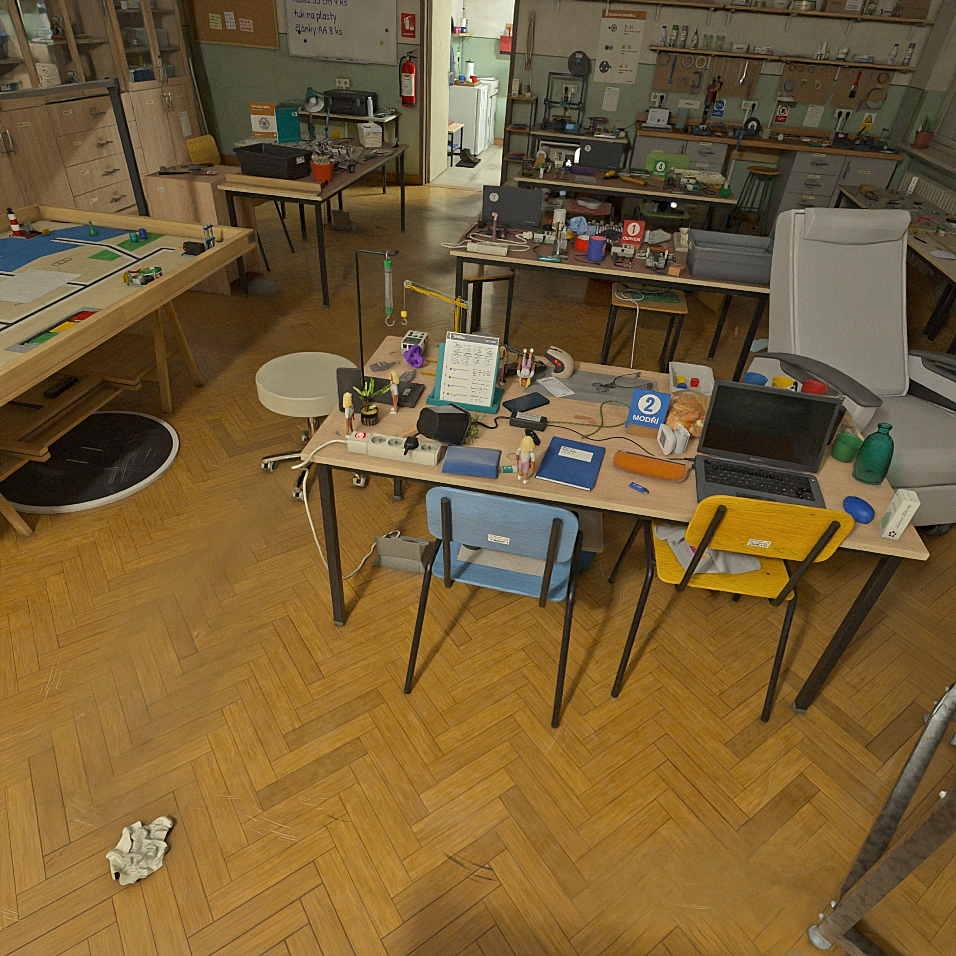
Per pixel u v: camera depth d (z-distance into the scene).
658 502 1.630
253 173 4.176
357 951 1.425
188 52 6.964
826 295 2.680
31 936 1.410
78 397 2.724
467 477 1.666
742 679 2.082
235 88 7.144
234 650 2.051
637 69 6.367
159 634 2.083
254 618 2.160
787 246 2.666
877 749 1.908
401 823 1.652
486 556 1.820
